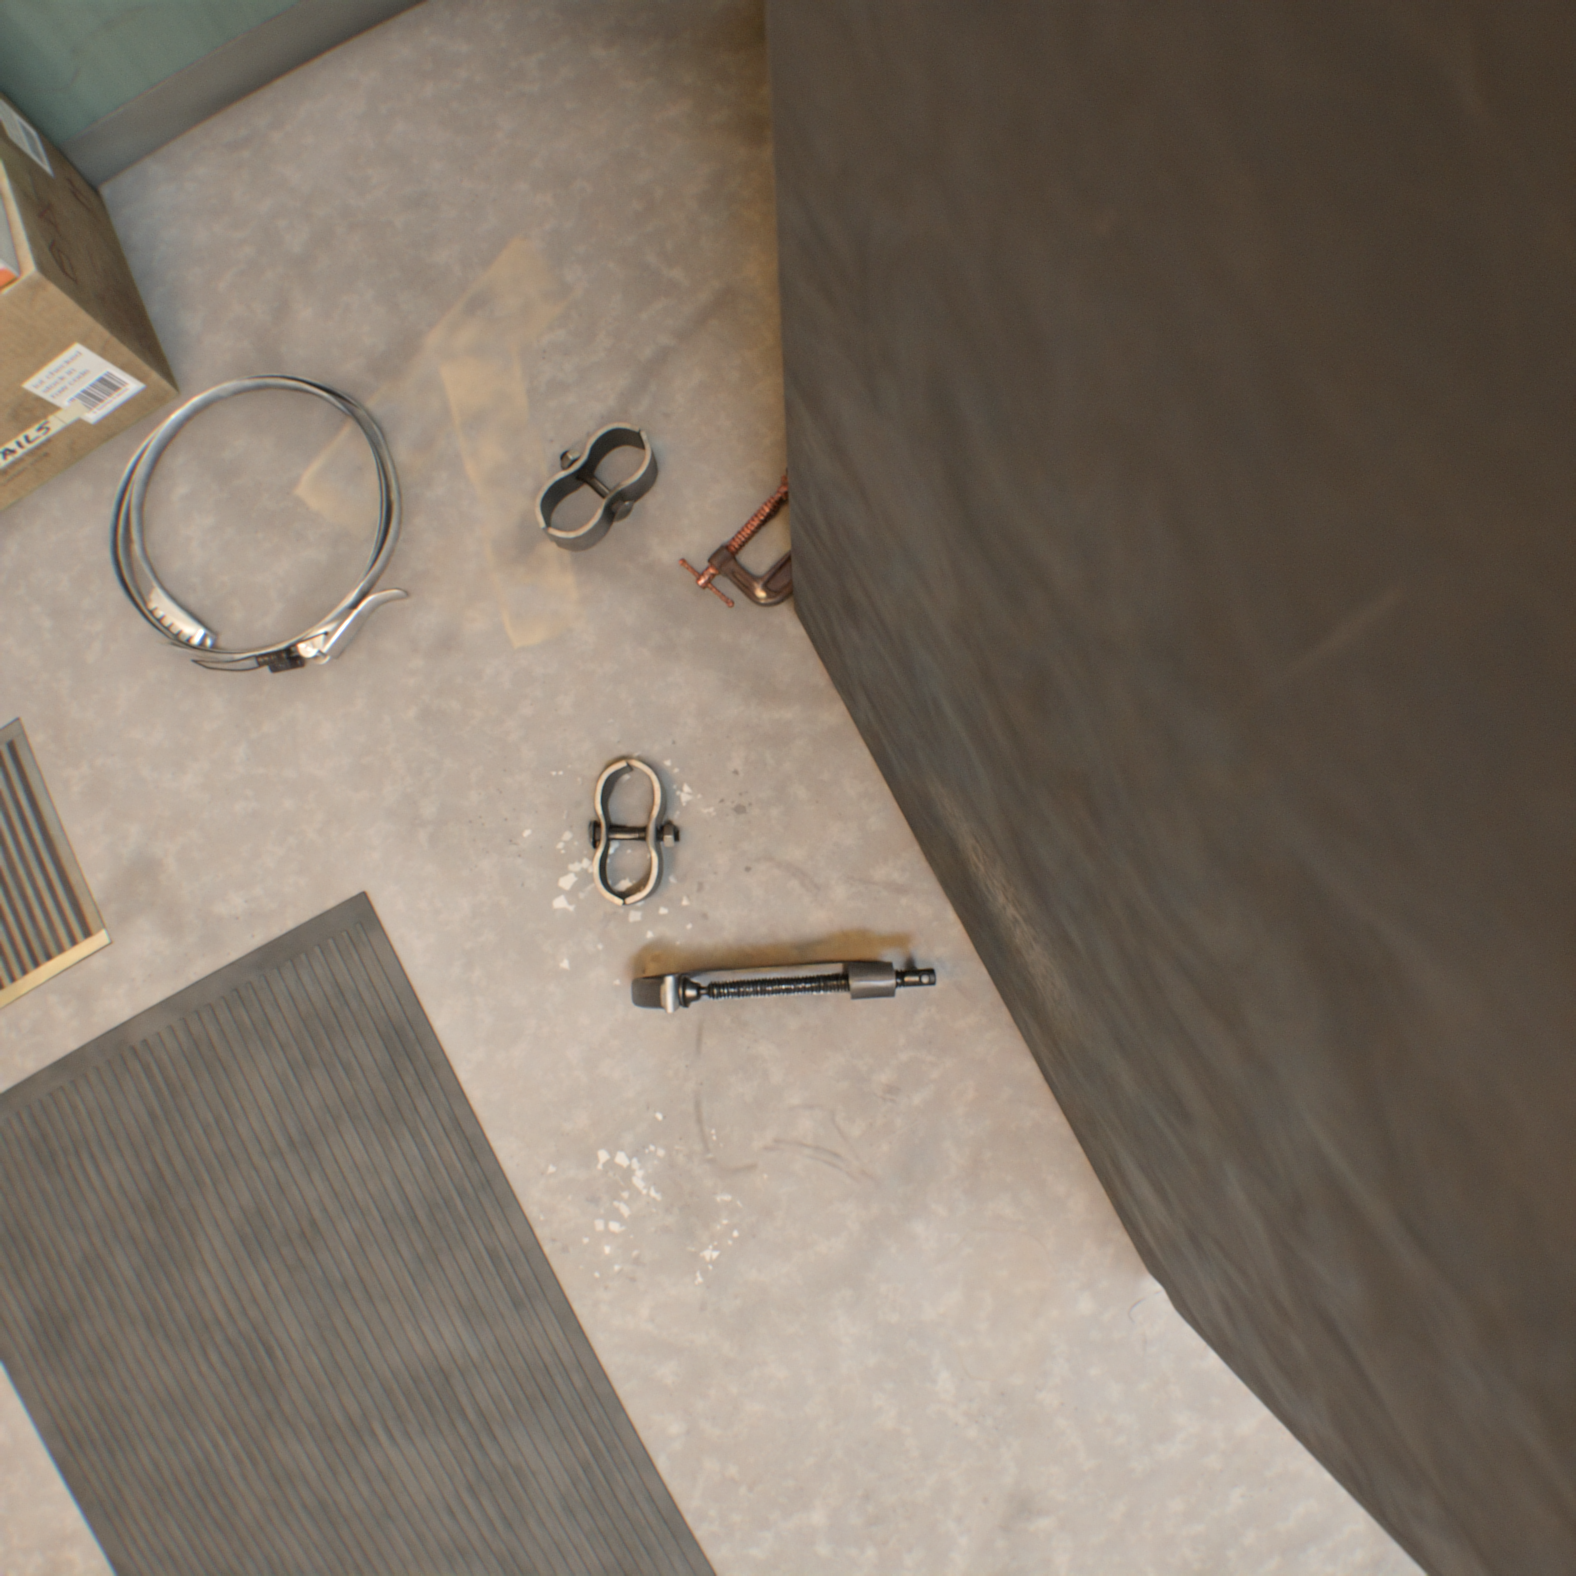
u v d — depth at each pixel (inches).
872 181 11.74
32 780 37.93
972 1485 36.25
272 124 39.89
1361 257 5.73
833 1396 36.47
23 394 33.97
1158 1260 31.56
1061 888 19.89
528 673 38.28
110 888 37.65
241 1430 36.13
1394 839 8.44
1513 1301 10.09
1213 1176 19.83
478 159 39.74
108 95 36.06
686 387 39.08
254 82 39.50
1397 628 7.13
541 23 40.21
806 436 21.36
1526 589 5.83
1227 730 10.28
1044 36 7.35
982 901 29.39
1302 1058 12.65
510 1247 36.68
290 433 38.91
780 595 37.85
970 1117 37.18
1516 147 4.35
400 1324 36.42
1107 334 8.76
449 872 37.74
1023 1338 36.63
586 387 39.07
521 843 37.83
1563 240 4.40
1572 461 5.06
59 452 37.70
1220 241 6.82
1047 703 15.14
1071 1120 34.42
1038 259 9.20
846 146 11.91
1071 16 6.93
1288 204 6.05
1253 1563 36.02
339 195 39.63
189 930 37.56
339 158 39.75
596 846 37.83
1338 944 10.29
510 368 39.11
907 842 37.88
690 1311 36.66
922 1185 37.00
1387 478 6.49
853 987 33.31
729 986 33.53
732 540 38.18
